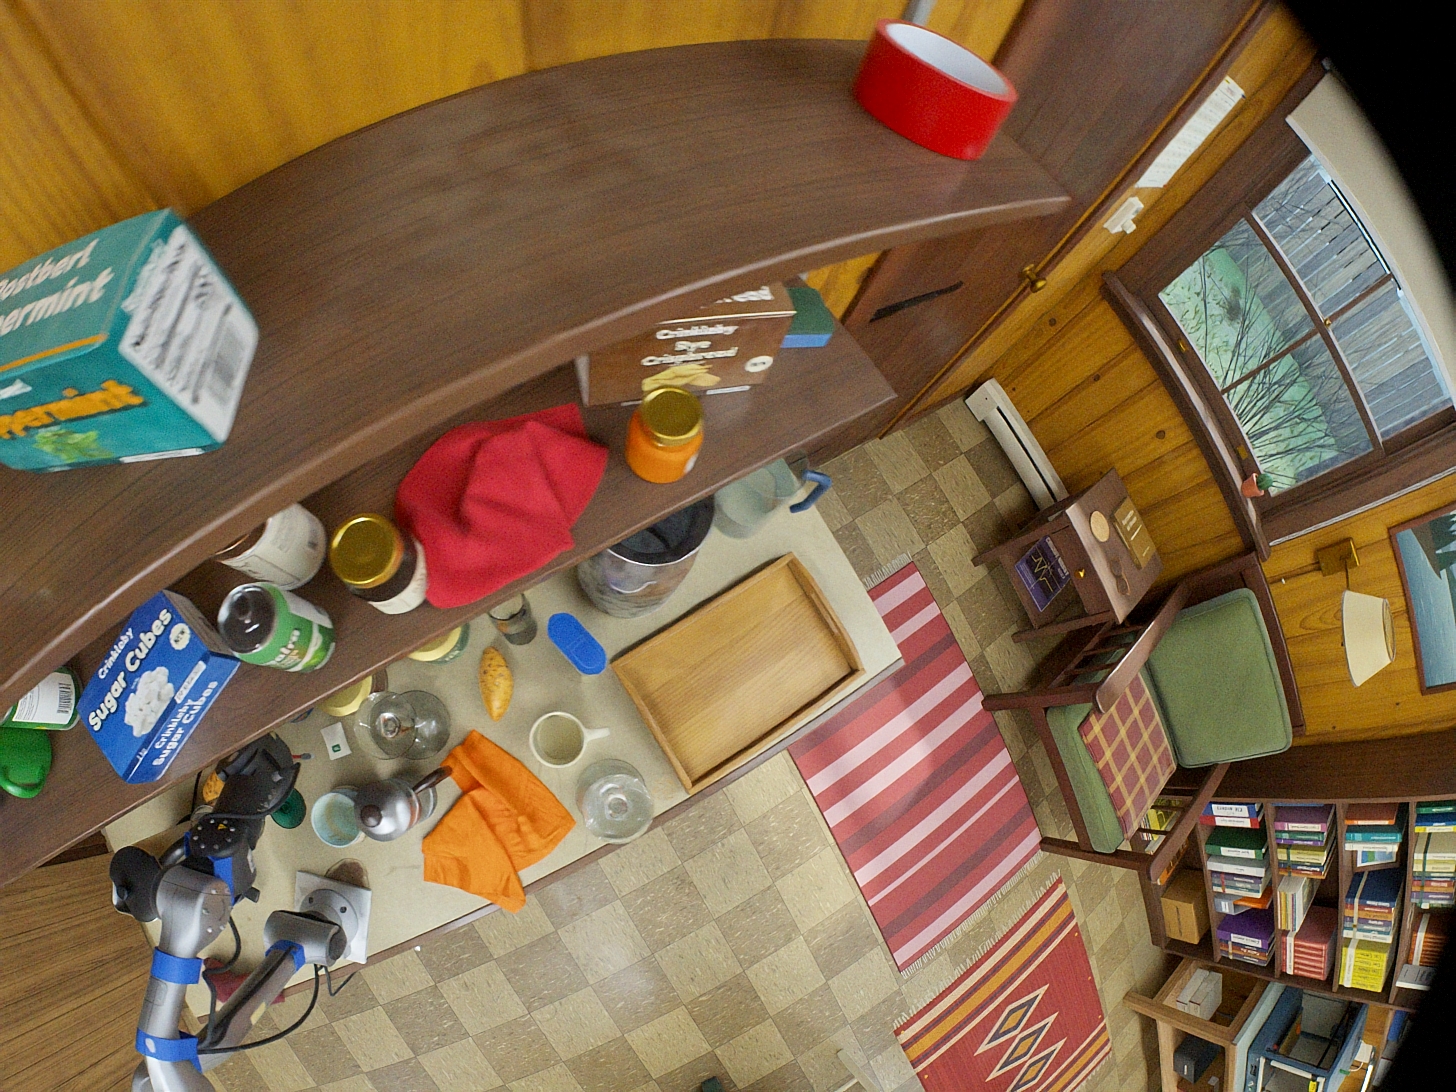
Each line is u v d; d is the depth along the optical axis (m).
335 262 0.213
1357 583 0.589
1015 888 1.625
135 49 0.123
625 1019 1.568
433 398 0.199
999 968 1.555
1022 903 1.610
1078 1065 1.412
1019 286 1.048
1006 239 0.757
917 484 1.932
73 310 0.122
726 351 0.476
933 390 1.606
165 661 0.444
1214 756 1.115
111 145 0.161
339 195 0.223
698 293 0.215
